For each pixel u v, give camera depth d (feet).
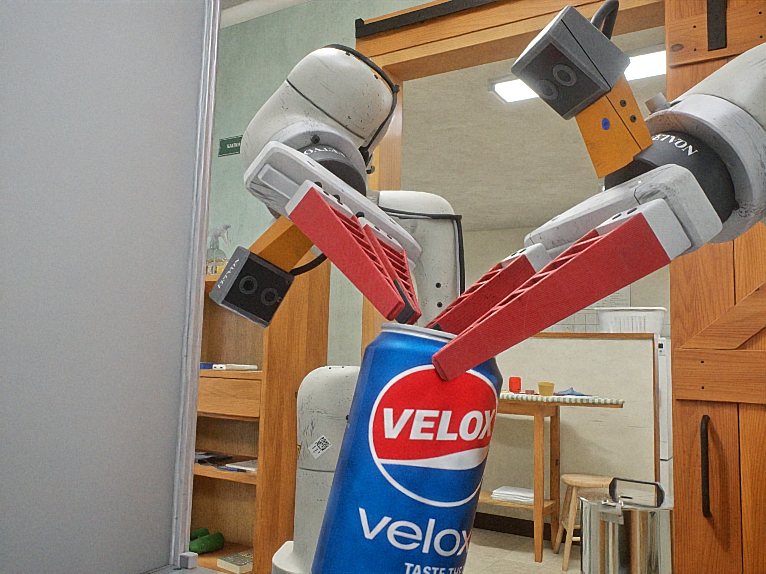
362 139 1.674
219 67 8.629
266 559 6.286
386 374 0.909
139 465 3.033
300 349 6.824
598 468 12.800
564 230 1.134
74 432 2.758
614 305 21.119
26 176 2.614
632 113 1.082
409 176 16.808
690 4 5.523
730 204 1.069
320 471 2.306
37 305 2.637
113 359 2.931
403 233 1.451
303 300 6.892
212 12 3.431
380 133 1.939
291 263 1.528
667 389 17.743
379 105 1.651
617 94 1.076
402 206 2.371
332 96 1.562
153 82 3.169
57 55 2.745
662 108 1.129
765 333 4.983
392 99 1.825
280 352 6.555
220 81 8.591
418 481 0.864
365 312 7.040
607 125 1.078
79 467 2.773
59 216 2.730
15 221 2.571
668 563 7.230
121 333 2.971
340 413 2.316
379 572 0.845
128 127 3.038
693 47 5.430
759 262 5.055
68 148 2.775
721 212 1.066
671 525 7.327
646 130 1.088
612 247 0.853
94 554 2.821
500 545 12.689
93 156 2.876
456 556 0.885
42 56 2.688
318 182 1.314
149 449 3.083
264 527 6.277
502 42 6.649
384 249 1.273
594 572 7.387
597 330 21.316
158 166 3.179
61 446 2.707
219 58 8.648
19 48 2.606
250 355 7.759
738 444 4.996
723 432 5.055
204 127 3.362
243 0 8.259
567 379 13.294
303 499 2.321
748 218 1.072
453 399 0.886
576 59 1.037
